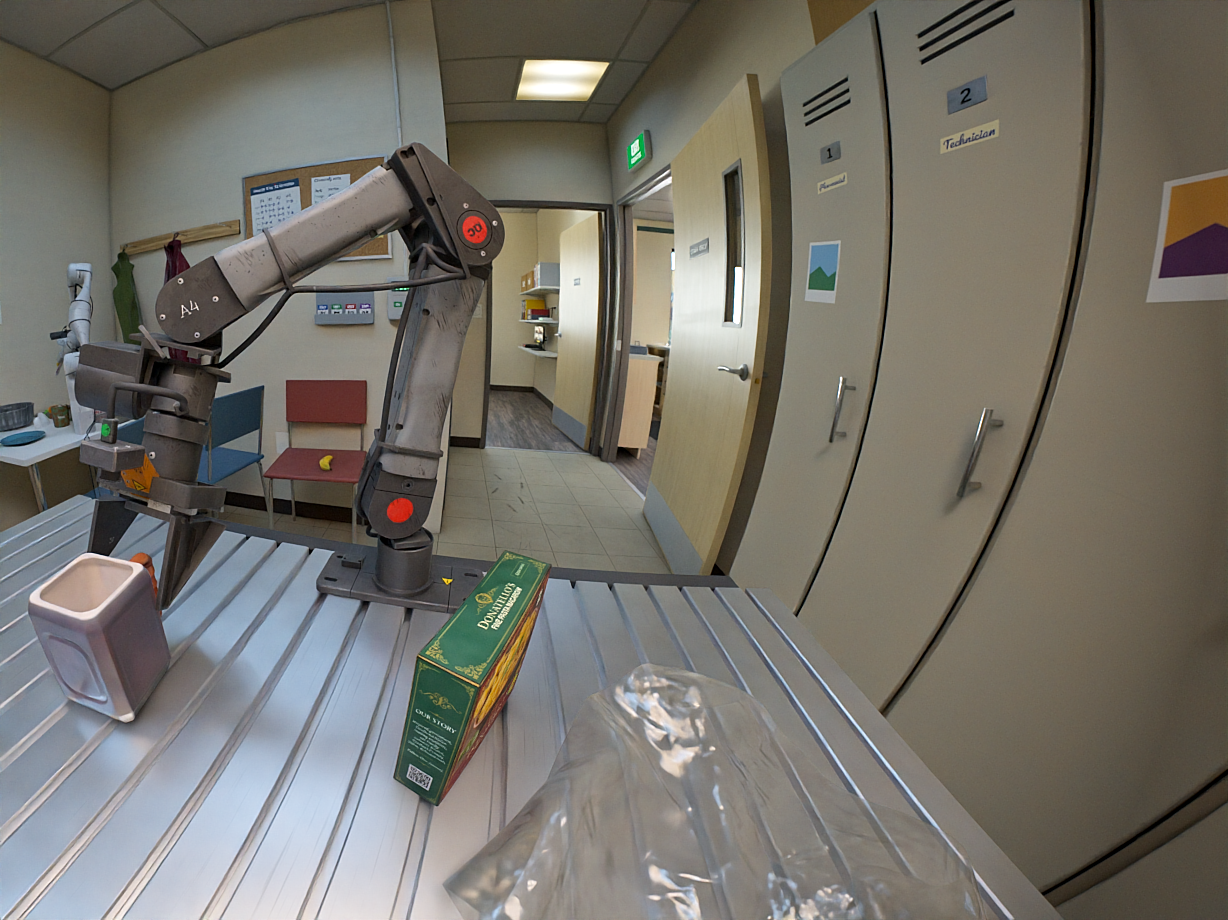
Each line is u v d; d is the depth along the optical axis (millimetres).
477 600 220
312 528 2226
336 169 1788
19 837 155
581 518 2063
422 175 291
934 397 241
